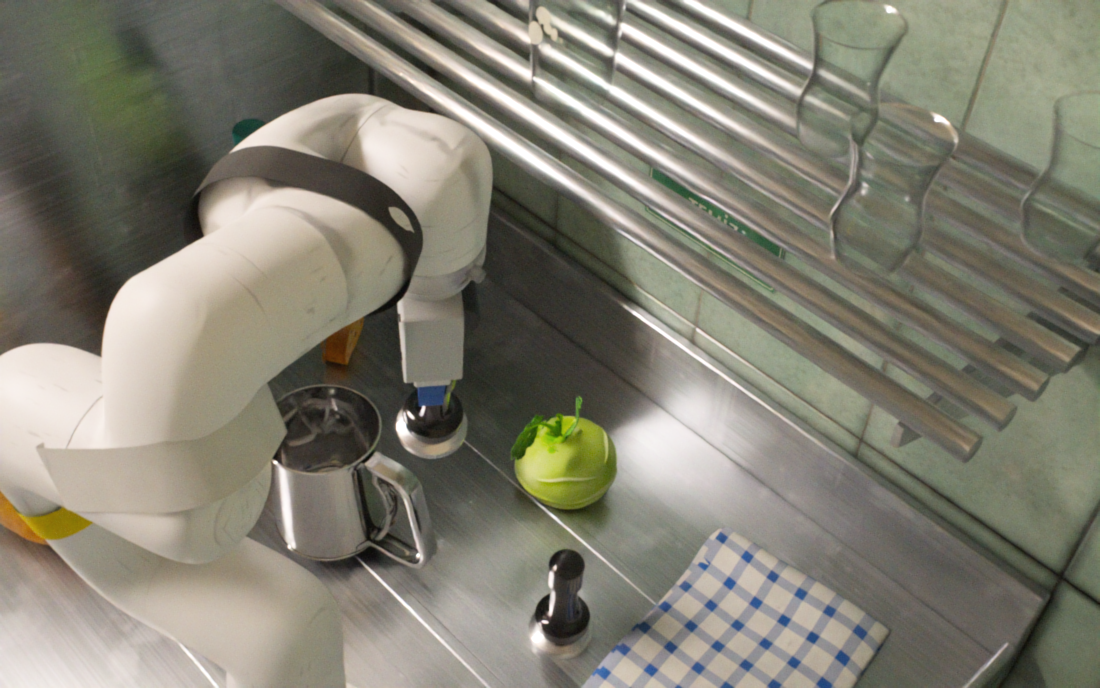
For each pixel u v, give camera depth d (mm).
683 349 1273
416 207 764
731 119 895
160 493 627
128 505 640
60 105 1097
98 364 688
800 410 1207
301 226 667
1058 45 843
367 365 1377
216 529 649
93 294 1233
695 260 783
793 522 1247
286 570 830
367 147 775
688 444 1314
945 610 1170
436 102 903
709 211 1164
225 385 609
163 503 629
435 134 770
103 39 1091
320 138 757
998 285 789
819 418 1193
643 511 1250
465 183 768
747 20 988
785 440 1223
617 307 1322
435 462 1284
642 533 1230
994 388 806
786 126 902
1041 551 1067
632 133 877
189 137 1211
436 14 979
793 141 1052
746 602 1170
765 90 1048
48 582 1166
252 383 627
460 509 1242
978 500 1092
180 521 637
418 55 953
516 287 1450
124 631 1133
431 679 1110
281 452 1185
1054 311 770
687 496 1265
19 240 1142
